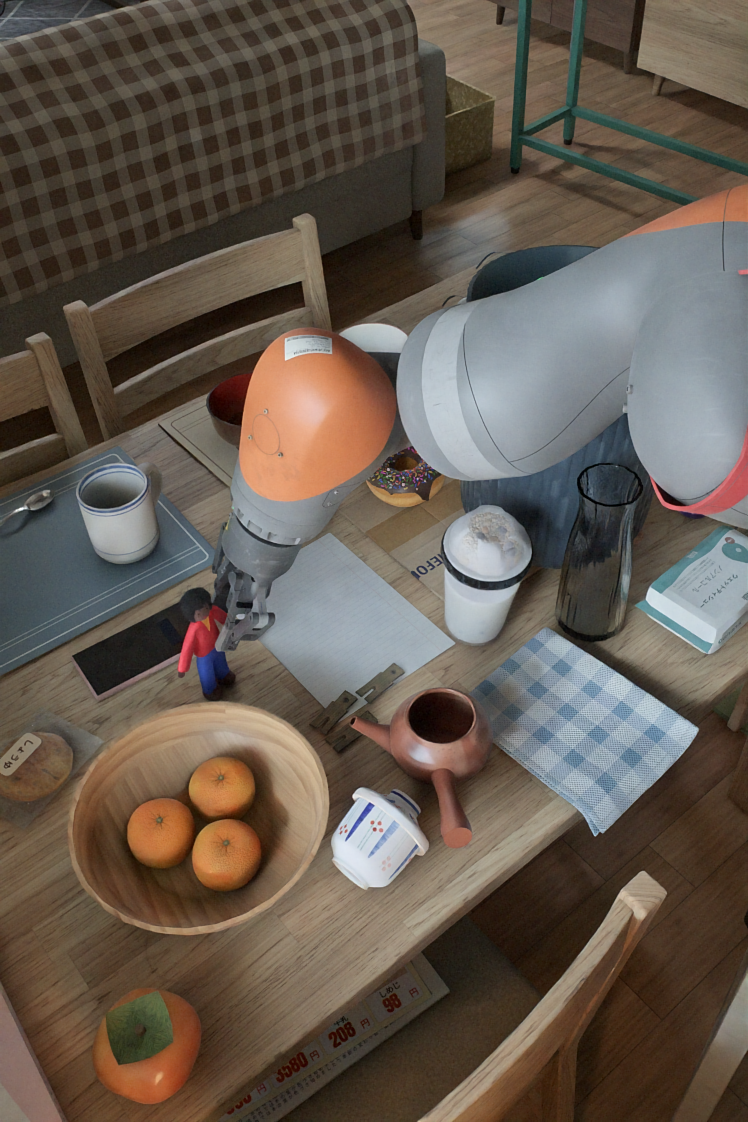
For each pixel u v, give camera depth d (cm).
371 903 99.2
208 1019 92.1
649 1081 156.1
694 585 119.3
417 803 106.5
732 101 367.5
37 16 472.6
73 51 232.8
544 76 414.2
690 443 62.1
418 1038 117.8
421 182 308.5
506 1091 83.9
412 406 78.8
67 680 118.5
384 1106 113.0
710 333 61.4
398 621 123.3
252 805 105.9
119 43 237.7
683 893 176.5
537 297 74.0
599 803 105.6
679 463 63.3
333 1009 92.6
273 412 88.8
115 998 93.6
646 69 389.1
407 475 133.3
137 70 238.1
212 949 96.5
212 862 96.6
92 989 94.2
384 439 92.4
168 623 122.7
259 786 106.7
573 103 361.3
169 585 127.8
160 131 240.4
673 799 189.0
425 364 77.7
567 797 106.3
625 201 342.5
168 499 138.6
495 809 105.9
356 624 123.1
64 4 482.7
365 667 118.7
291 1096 113.2
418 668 118.4
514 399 74.0
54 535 134.3
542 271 123.1
